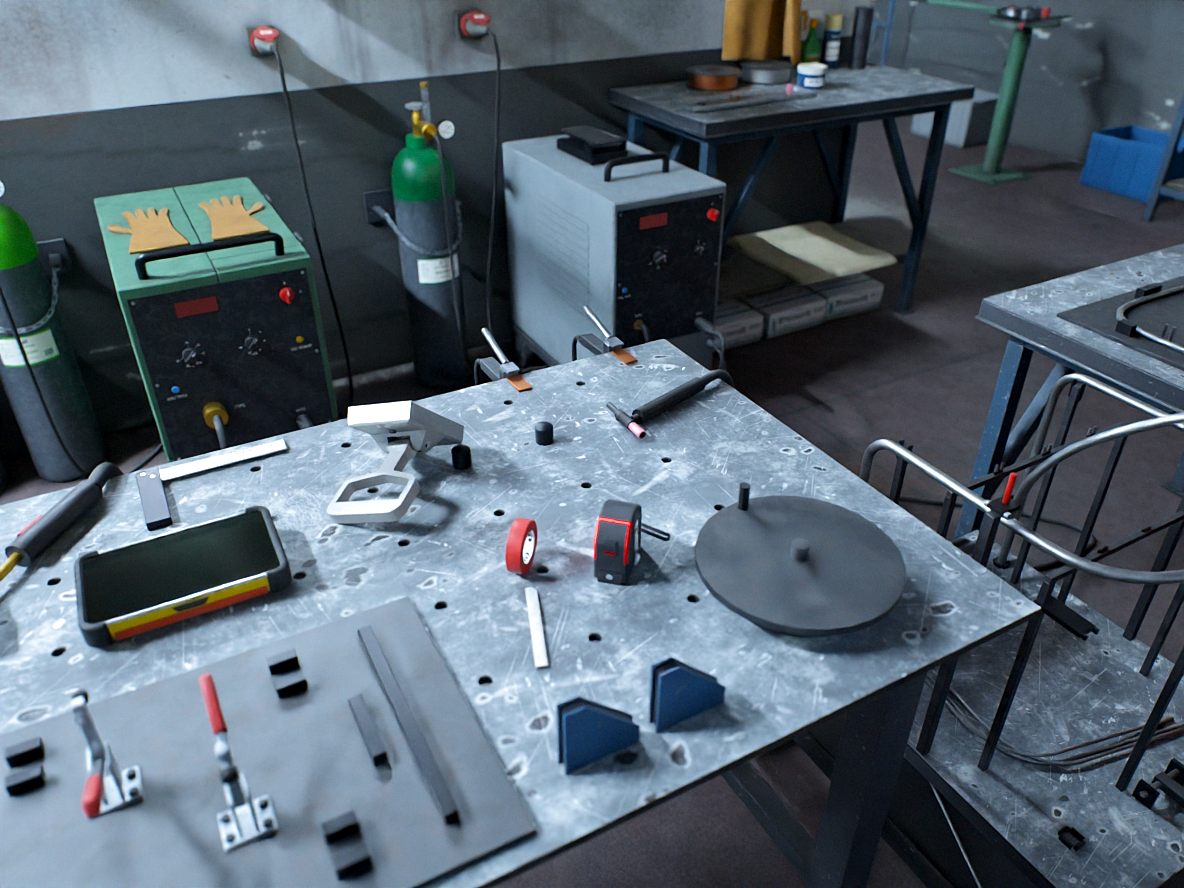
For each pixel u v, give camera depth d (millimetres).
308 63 2727
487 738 872
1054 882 1260
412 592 1049
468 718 883
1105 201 5039
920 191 3515
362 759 842
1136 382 1640
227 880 740
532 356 3310
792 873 1655
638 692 921
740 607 967
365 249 3091
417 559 1100
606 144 2751
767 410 3081
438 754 847
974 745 1459
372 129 2912
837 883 1326
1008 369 1941
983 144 6095
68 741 859
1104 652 1633
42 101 2449
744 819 1751
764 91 3145
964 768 1422
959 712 1512
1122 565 2389
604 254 2562
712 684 884
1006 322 1855
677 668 842
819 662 955
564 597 1042
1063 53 5630
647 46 3241
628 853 1690
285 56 2688
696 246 2644
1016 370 1924
